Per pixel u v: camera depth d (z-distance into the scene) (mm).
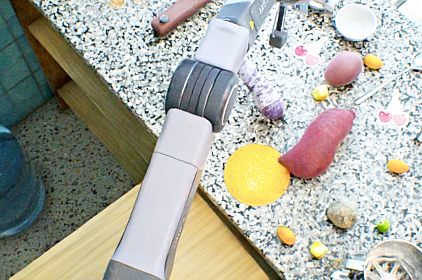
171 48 1483
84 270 1367
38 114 2487
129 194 1421
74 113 2485
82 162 2417
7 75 2236
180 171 938
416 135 1390
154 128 1417
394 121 1410
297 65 1461
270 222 1340
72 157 2425
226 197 1360
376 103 1426
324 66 1459
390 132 1402
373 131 1403
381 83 1429
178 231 955
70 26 1508
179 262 1368
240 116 1422
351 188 1361
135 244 938
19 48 2180
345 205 1303
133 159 2266
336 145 1331
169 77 1458
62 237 2322
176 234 948
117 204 1414
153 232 936
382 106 1423
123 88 1451
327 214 1325
